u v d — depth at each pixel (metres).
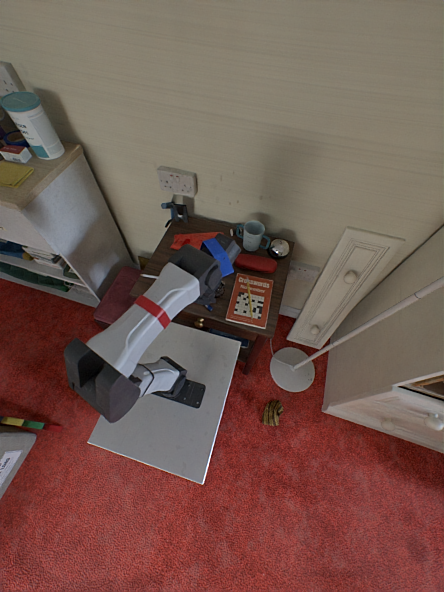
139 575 0.980
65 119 0.892
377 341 0.945
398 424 1.080
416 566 1.008
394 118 0.612
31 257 1.290
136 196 1.099
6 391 1.301
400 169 0.696
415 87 0.560
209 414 0.702
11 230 0.926
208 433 0.678
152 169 0.952
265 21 0.546
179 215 1.015
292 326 1.507
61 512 1.068
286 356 1.392
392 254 0.903
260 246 0.956
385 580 0.987
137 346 0.351
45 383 1.323
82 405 1.272
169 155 0.879
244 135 0.746
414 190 0.730
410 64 0.536
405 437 1.173
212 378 0.751
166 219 1.166
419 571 1.002
